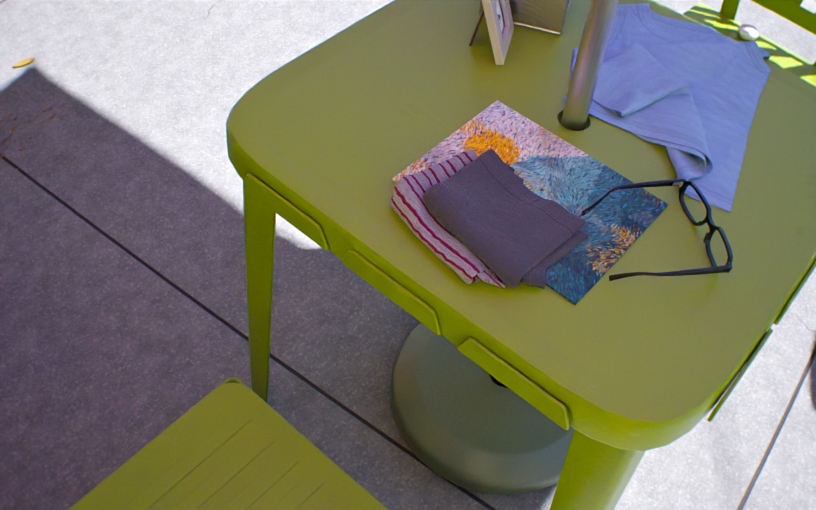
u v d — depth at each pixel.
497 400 1.524
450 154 1.014
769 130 1.096
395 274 0.906
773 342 1.751
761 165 1.049
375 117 1.054
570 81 1.128
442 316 0.889
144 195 1.903
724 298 0.905
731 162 1.045
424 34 1.173
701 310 0.892
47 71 2.170
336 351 1.671
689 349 0.859
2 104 2.077
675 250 0.945
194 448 1.041
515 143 1.034
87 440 1.506
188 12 2.369
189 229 1.846
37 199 1.875
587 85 1.016
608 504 0.966
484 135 1.040
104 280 1.742
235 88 2.161
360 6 2.431
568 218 0.943
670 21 1.242
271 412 1.083
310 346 1.674
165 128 2.050
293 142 1.016
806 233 0.978
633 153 1.044
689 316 0.886
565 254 0.921
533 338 0.856
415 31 1.177
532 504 1.489
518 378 0.845
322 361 1.654
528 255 0.896
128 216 1.859
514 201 0.954
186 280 1.757
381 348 1.682
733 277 0.925
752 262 0.941
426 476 1.512
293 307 1.732
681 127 1.058
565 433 1.498
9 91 2.111
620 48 1.183
